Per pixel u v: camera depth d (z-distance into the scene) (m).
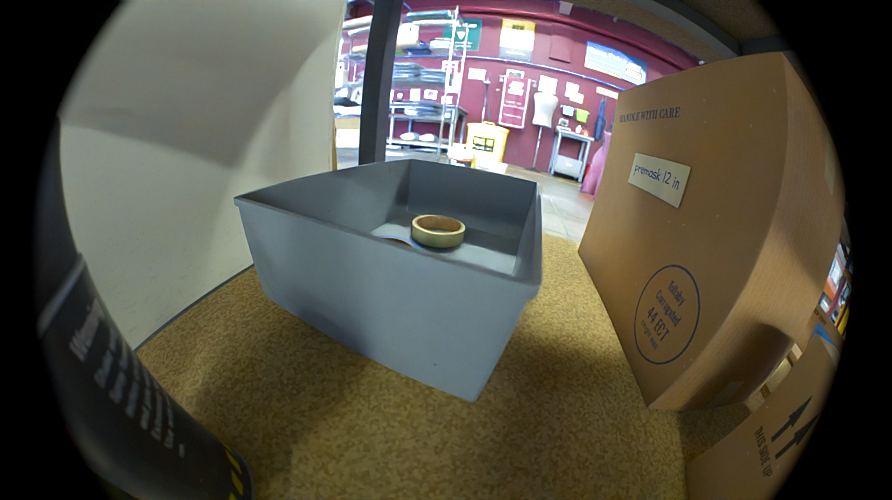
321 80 0.523
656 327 0.172
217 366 0.143
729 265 0.093
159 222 0.243
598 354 0.216
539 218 0.197
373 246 0.125
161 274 0.262
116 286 0.156
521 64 3.469
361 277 0.145
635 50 2.481
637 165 0.247
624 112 0.278
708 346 0.100
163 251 0.262
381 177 0.398
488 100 3.999
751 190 0.068
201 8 0.115
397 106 3.770
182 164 0.262
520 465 0.121
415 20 1.783
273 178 0.506
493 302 0.116
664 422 0.131
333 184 0.298
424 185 0.484
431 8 3.163
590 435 0.137
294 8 0.308
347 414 0.144
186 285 0.325
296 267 0.173
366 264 0.138
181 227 0.296
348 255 0.141
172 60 0.137
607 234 0.328
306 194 0.260
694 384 0.119
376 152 0.515
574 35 2.824
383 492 0.100
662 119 0.181
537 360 0.209
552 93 3.559
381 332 0.164
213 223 0.373
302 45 0.402
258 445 0.103
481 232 0.468
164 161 0.221
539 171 3.993
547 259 0.404
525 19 2.959
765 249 0.059
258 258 0.200
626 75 2.831
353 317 0.170
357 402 0.155
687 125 0.137
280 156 0.504
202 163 0.306
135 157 0.156
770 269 0.059
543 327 0.251
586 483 0.102
